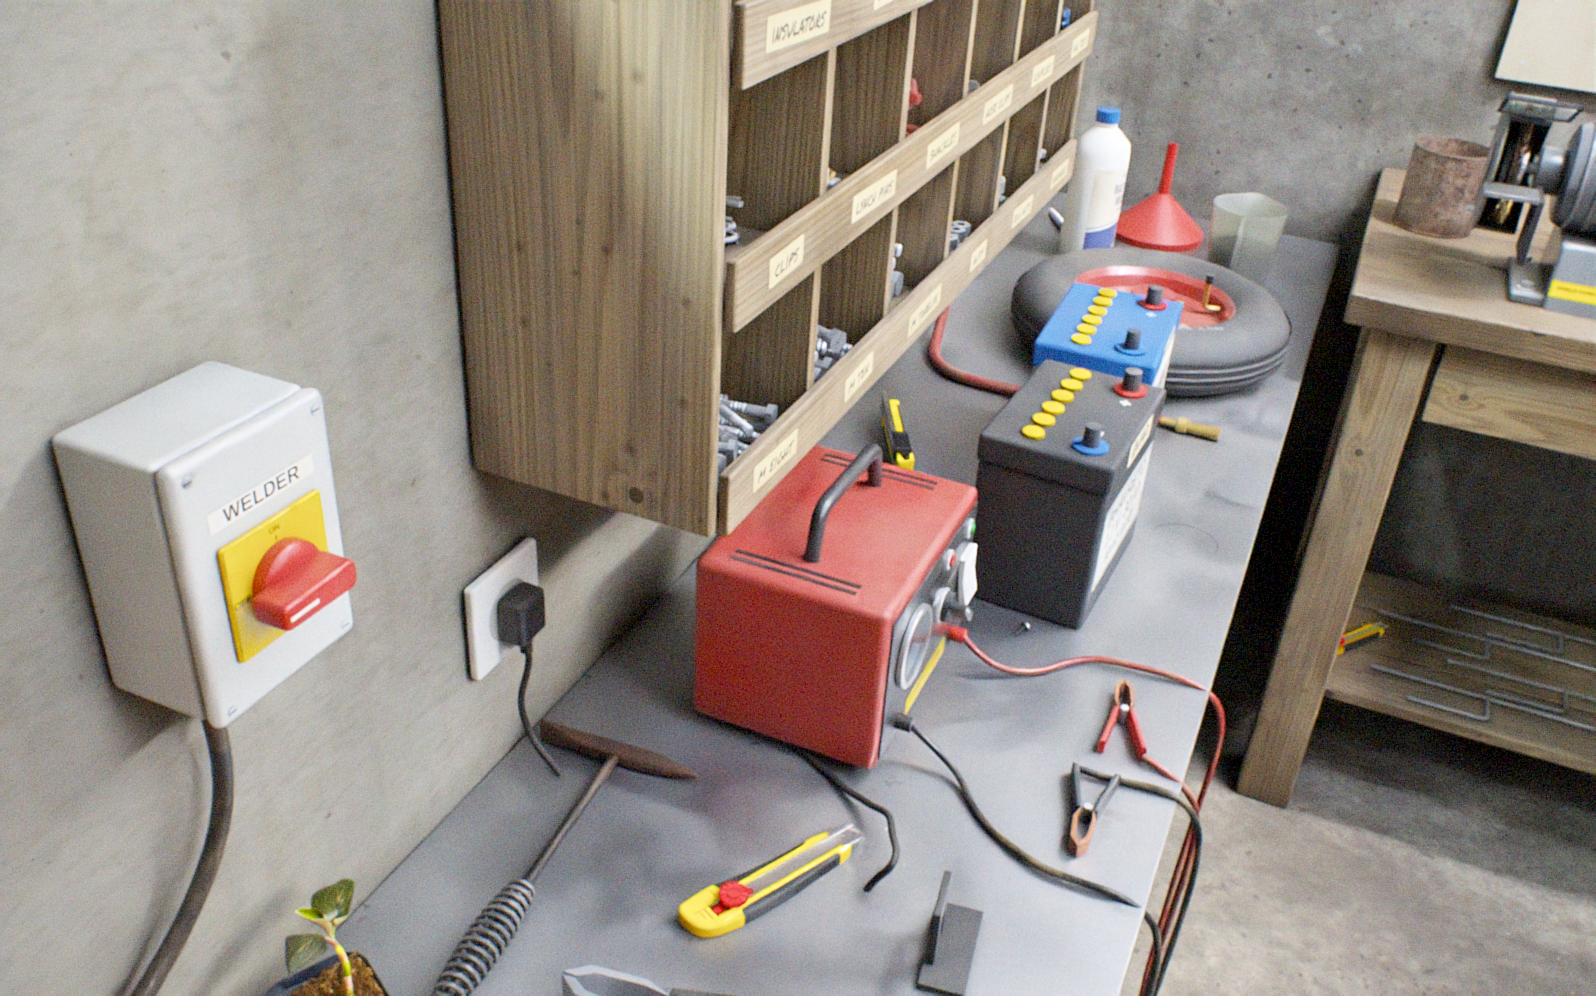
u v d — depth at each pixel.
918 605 1.105
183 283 0.689
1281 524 2.678
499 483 1.014
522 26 0.790
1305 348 1.964
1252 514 1.544
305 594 0.664
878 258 1.117
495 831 1.051
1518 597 2.552
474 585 1.001
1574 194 1.712
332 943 0.825
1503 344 1.733
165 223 0.669
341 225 0.785
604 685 1.211
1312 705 2.122
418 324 0.875
